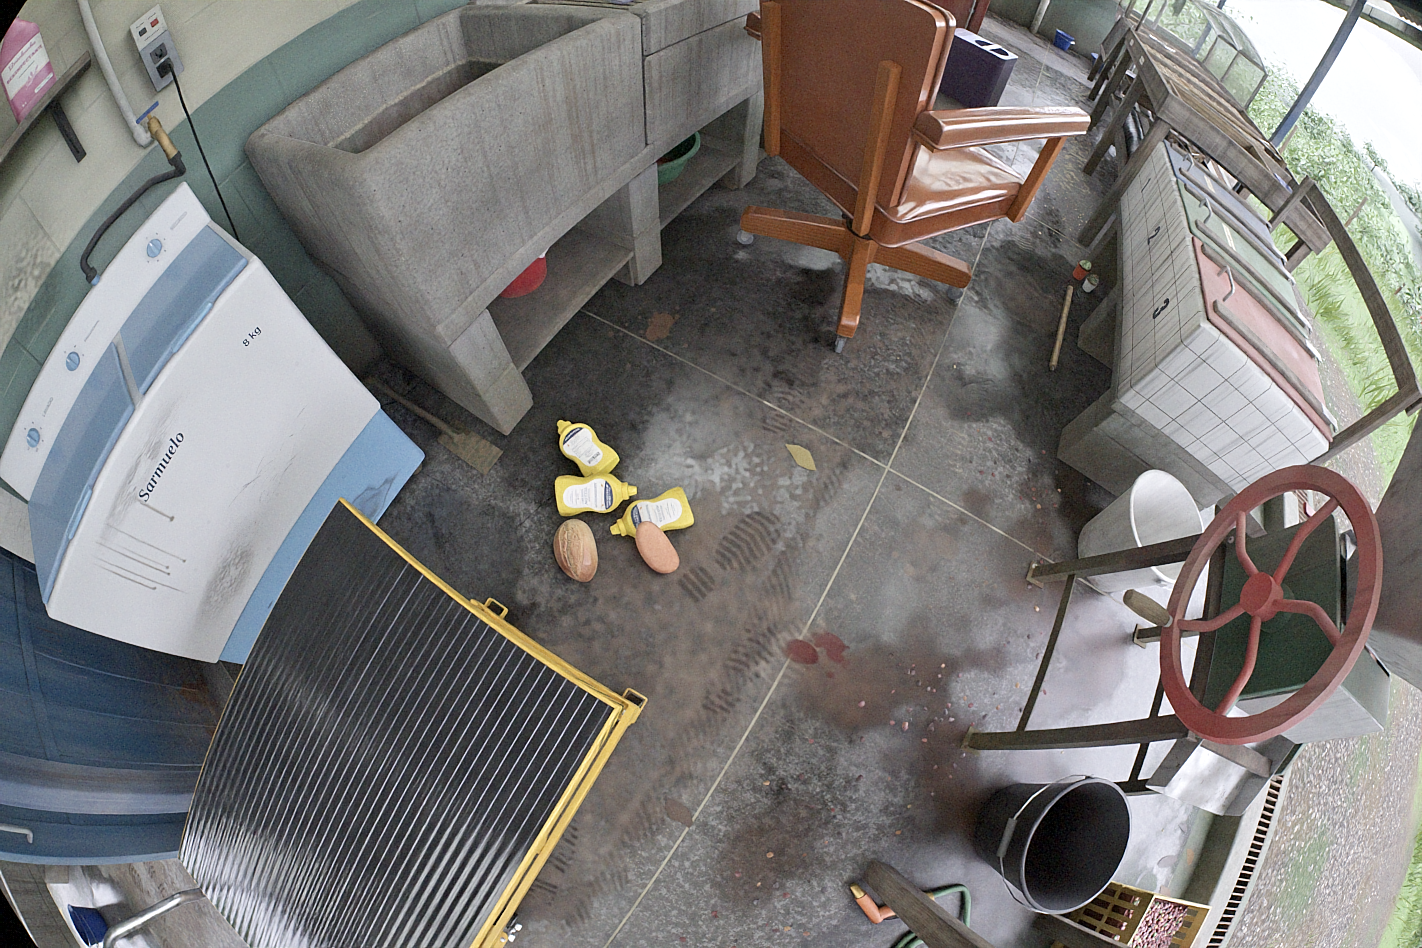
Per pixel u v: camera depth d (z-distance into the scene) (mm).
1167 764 540
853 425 1381
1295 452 797
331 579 500
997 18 3745
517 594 1124
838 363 1461
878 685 1105
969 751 1041
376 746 429
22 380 255
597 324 1455
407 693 461
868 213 1064
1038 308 1661
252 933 258
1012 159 2140
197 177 534
